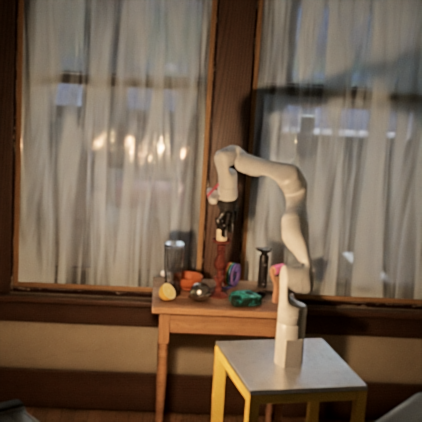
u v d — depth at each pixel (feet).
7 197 14.276
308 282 11.262
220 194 13.126
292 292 11.330
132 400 15.003
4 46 13.828
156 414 13.604
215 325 13.347
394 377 15.148
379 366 15.101
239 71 14.023
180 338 14.888
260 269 14.122
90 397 14.968
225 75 14.027
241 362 11.524
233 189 13.082
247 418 10.861
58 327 14.780
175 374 14.981
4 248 14.432
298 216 11.771
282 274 11.305
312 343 12.239
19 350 14.832
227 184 13.020
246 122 14.179
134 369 14.963
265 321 13.362
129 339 14.861
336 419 15.178
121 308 14.700
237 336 14.915
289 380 11.104
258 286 14.184
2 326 14.744
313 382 11.089
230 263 14.155
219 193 13.136
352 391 11.072
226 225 13.357
